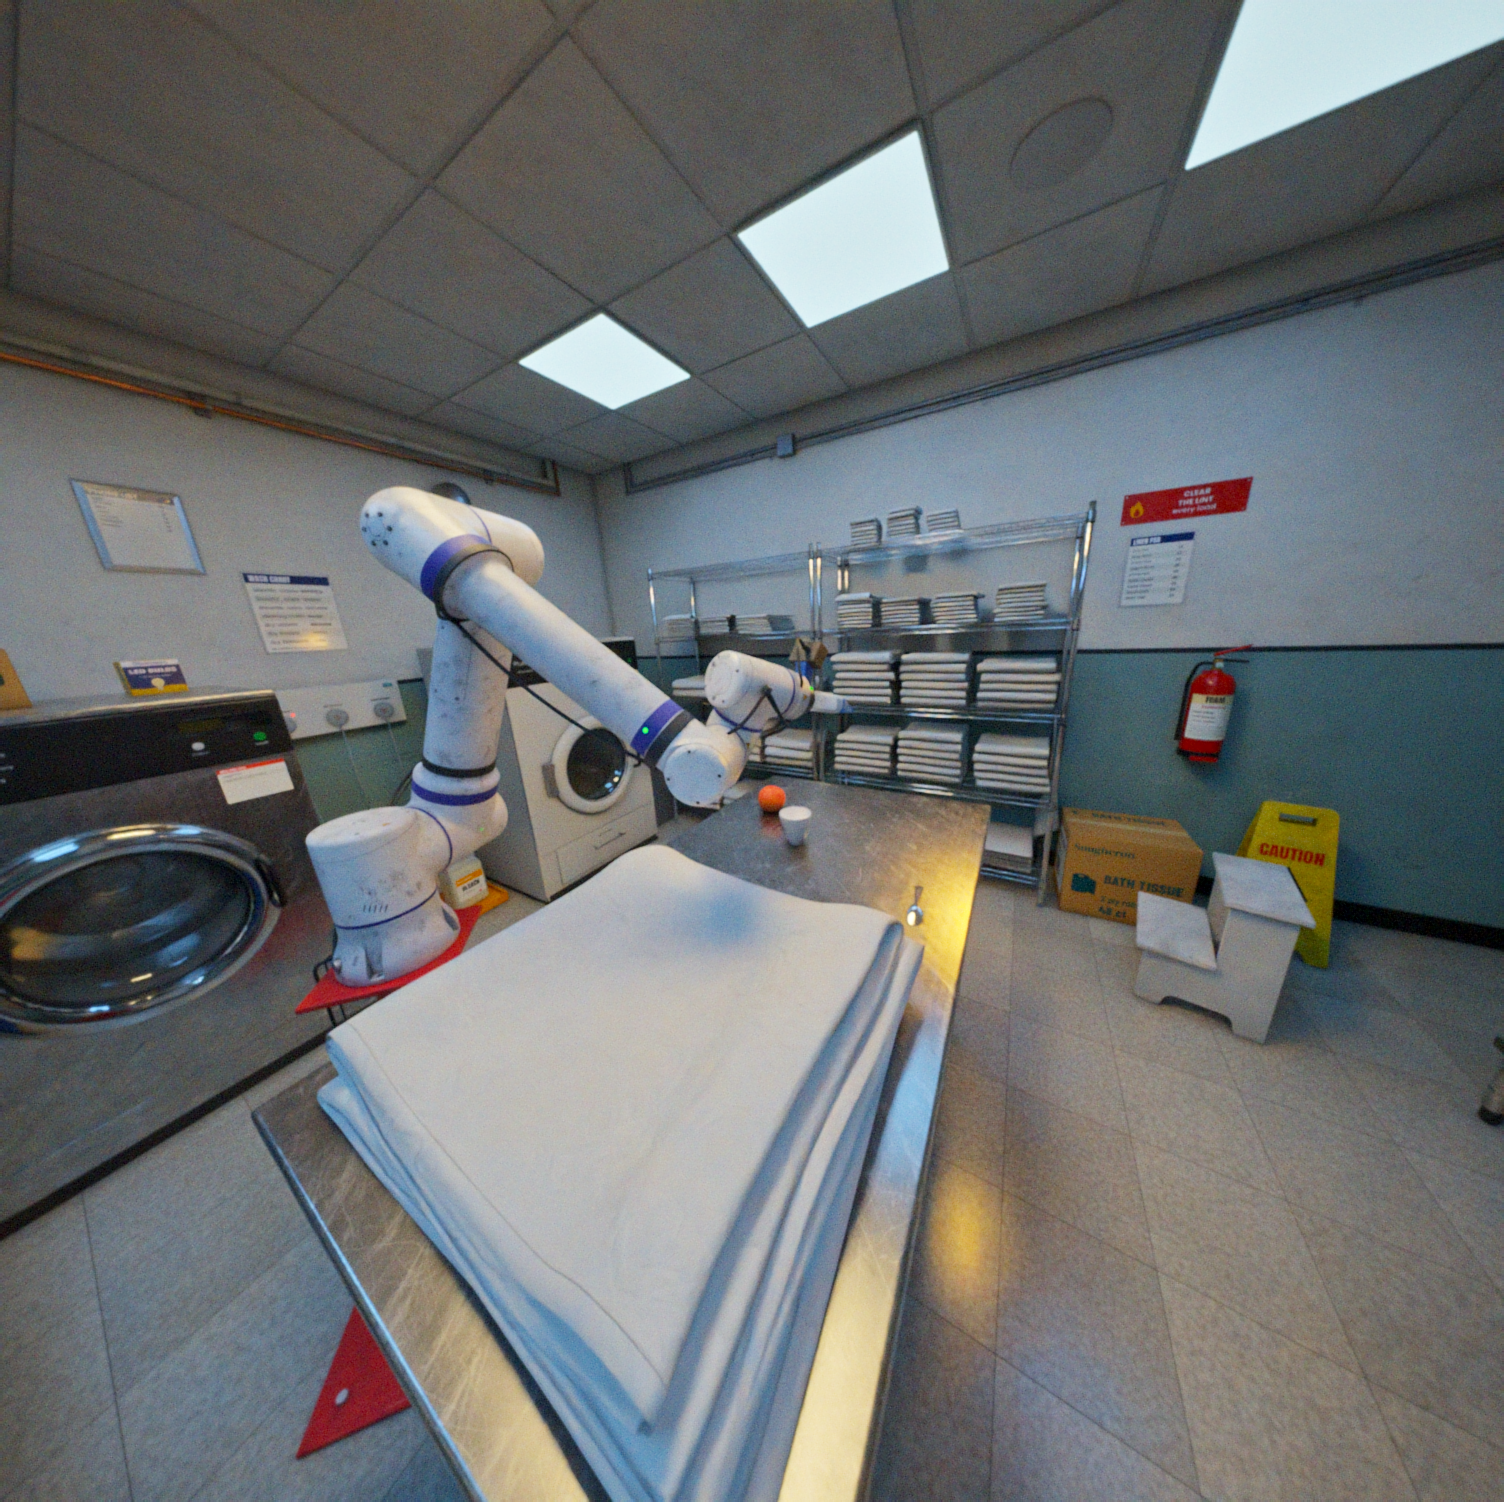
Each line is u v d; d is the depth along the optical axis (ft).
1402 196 4.727
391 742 8.454
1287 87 3.642
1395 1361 2.806
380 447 7.923
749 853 3.707
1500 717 5.476
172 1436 2.766
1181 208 4.735
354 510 7.698
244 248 4.627
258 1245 3.637
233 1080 4.824
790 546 9.473
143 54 3.101
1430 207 4.864
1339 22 3.247
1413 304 5.064
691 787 2.148
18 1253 3.665
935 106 3.685
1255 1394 2.715
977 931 6.812
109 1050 4.117
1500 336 4.849
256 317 5.588
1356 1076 4.479
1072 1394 2.748
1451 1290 3.079
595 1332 0.976
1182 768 7.133
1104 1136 4.082
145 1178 4.147
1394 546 5.552
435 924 2.881
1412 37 3.357
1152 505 6.538
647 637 12.156
